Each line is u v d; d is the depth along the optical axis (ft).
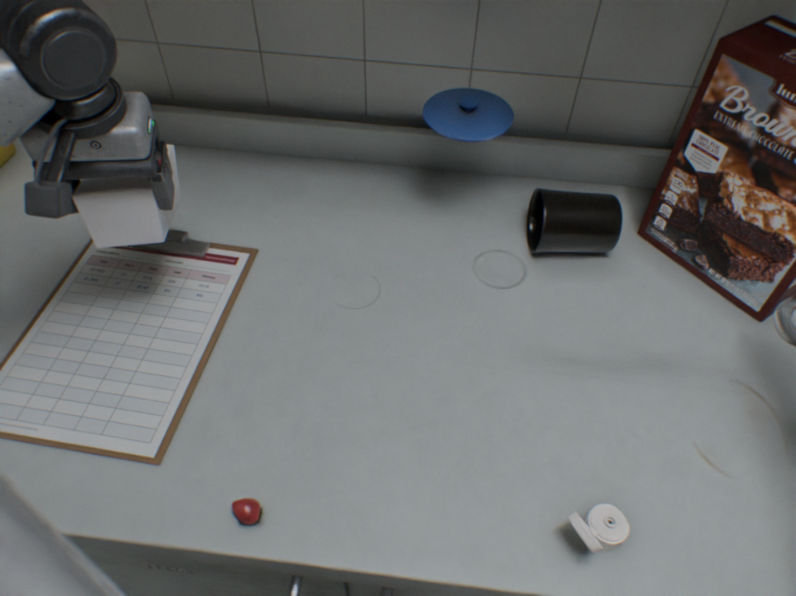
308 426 2.190
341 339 2.443
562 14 2.626
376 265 2.710
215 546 1.915
